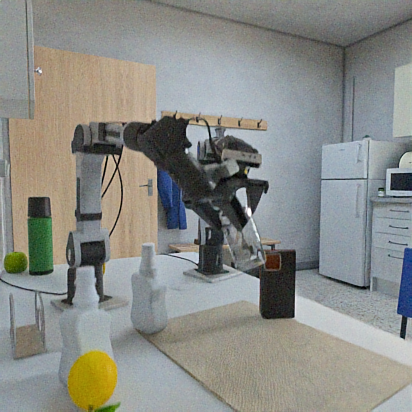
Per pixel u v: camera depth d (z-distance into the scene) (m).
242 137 3.707
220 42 3.525
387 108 3.789
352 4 3.250
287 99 3.938
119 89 2.920
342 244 3.561
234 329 0.731
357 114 4.136
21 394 0.514
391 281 3.243
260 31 3.726
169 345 0.659
